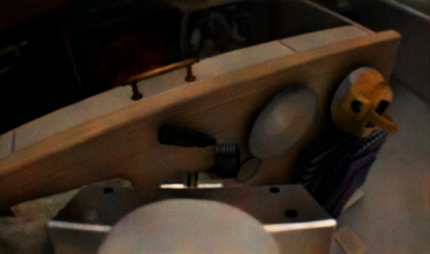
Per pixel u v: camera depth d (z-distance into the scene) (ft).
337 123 1.625
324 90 1.607
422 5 3.410
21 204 1.003
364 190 2.916
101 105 1.316
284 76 1.352
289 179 2.117
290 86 1.423
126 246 0.226
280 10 2.834
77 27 2.040
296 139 1.694
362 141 1.935
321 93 1.610
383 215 2.646
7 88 2.625
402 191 2.840
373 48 1.612
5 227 0.910
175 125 1.205
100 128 1.042
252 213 0.419
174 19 2.482
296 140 1.696
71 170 1.064
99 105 1.317
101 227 0.362
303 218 0.396
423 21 3.535
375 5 4.338
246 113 1.384
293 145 1.697
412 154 3.249
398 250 2.313
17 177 0.934
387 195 2.828
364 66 1.685
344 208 2.638
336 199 1.987
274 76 1.317
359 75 1.485
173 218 0.263
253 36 3.321
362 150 1.821
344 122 1.579
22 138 1.166
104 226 0.363
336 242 2.495
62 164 1.023
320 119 1.792
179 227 0.244
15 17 2.673
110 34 2.638
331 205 2.018
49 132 1.188
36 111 2.551
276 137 1.628
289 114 1.555
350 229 2.564
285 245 0.381
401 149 3.332
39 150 0.964
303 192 0.497
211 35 3.053
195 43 2.814
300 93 1.461
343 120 1.571
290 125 1.626
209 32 2.992
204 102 1.205
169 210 0.281
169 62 3.058
